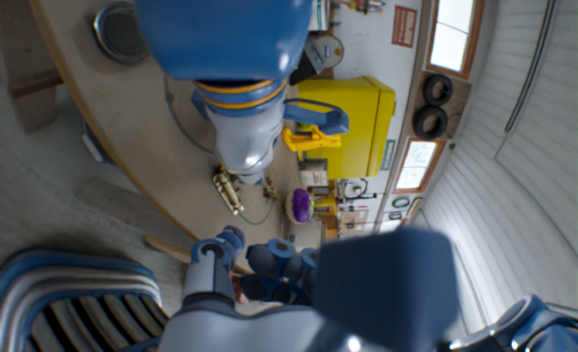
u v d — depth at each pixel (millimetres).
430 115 2325
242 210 194
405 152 3039
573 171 677
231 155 85
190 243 201
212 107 61
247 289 77
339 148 1177
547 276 793
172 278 405
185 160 98
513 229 1504
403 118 2559
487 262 1890
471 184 2519
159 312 162
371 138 1132
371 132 1094
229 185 155
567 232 687
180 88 80
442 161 3278
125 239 231
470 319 1835
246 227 200
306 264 89
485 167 2157
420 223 4542
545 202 1038
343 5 1363
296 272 86
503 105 1615
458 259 2672
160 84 60
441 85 2123
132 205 176
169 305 329
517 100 1340
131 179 50
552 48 588
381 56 1867
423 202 4317
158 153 69
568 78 543
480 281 1931
